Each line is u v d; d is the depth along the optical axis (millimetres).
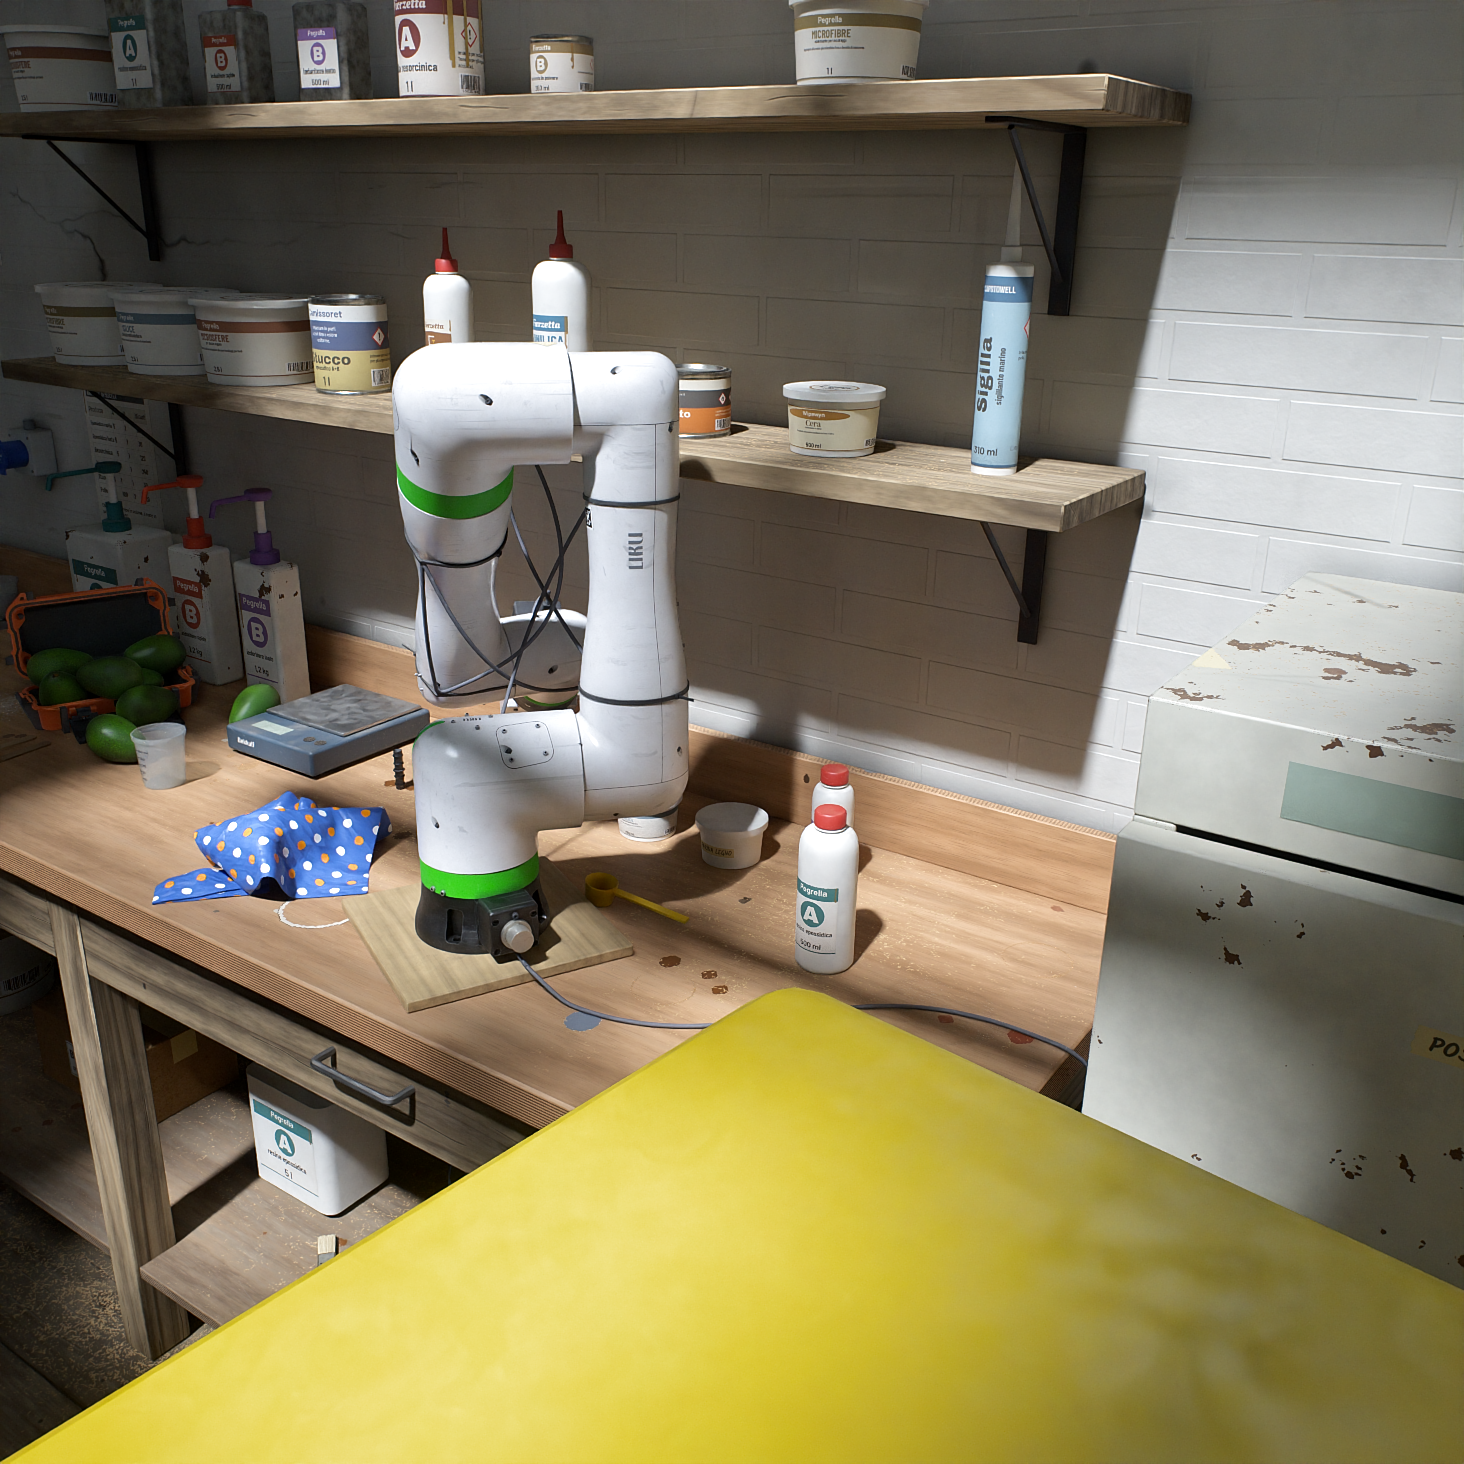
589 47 1662
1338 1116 1040
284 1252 2122
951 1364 490
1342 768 1000
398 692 2348
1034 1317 511
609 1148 599
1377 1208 1044
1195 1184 582
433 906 1570
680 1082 643
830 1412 471
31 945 2722
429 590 1602
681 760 1580
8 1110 2439
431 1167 2315
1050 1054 1422
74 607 2328
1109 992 1121
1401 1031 995
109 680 2206
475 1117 1487
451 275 1872
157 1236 2102
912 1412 471
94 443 2697
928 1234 551
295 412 1959
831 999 725
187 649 2454
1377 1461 454
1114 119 1340
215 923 1648
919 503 1444
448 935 1569
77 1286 2295
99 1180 2066
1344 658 1166
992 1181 580
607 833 1902
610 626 1508
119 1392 483
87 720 2224
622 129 1691
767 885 1765
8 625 2252
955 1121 618
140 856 1811
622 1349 496
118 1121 1998
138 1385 482
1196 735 1055
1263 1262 538
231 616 2428
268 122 1825
